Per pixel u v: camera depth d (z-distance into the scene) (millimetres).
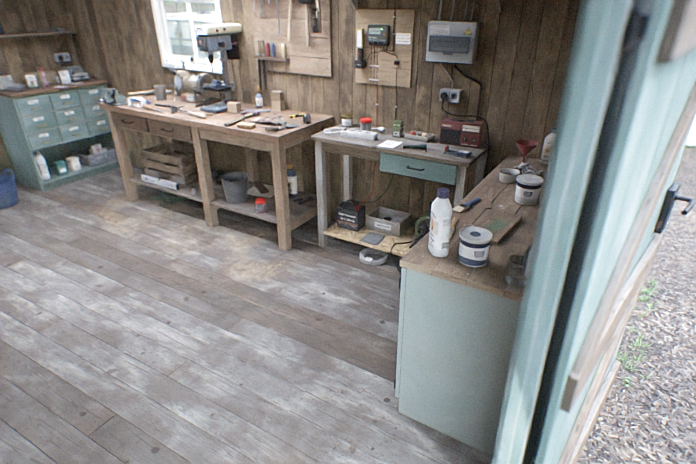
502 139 3001
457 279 1741
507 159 2904
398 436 2084
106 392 2330
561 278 1008
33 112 4375
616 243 1126
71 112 4650
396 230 3417
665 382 2370
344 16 3246
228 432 2111
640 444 2058
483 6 2768
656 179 1262
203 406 2242
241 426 2138
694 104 1305
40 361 2530
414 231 3516
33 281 3215
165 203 4358
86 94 4730
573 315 1052
